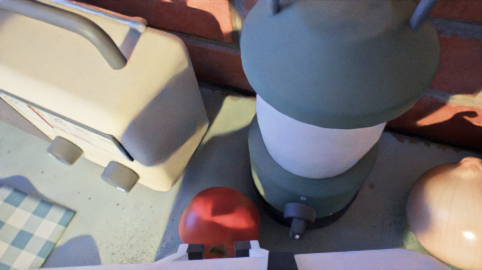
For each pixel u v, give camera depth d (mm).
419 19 132
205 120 312
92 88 208
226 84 372
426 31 143
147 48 223
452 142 320
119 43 228
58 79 213
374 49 128
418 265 137
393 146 322
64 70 217
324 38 130
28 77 217
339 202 230
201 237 234
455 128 302
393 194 297
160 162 255
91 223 299
